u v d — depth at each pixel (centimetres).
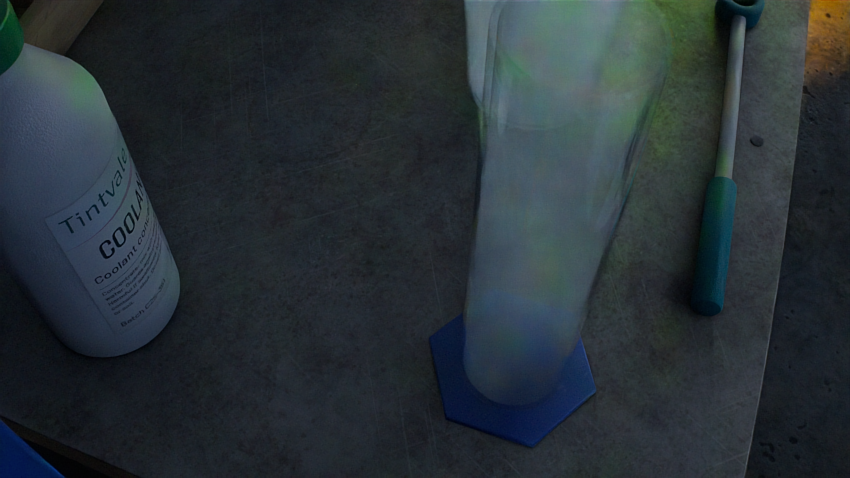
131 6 68.8
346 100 63.1
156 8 68.6
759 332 53.2
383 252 56.5
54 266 43.2
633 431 50.1
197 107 63.0
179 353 52.9
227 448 49.8
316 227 57.5
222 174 59.8
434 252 56.4
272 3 68.5
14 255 42.3
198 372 52.3
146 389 51.7
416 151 60.6
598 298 54.6
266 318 54.1
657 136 61.2
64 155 38.4
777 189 58.9
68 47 66.2
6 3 34.7
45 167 38.0
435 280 55.4
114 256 45.1
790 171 59.7
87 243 42.9
